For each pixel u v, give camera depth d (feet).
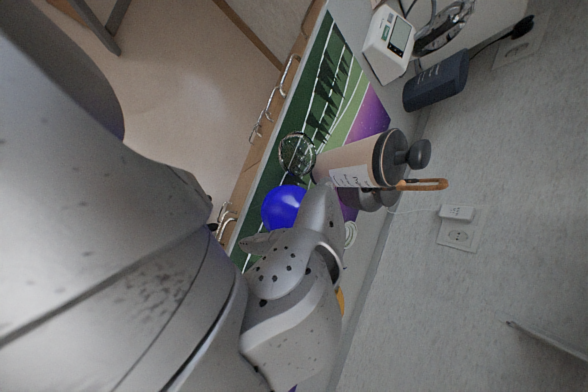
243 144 3.439
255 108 3.453
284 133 0.913
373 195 1.030
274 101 2.258
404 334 1.398
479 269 1.166
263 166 0.881
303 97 0.944
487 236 1.188
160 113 2.605
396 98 1.546
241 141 3.405
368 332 1.648
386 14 1.086
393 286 1.600
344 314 1.689
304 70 0.917
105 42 2.022
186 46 2.646
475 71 1.643
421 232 1.556
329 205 0.404
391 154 0.608
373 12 1.164
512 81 1.371
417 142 0.541
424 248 1.491
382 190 0.915
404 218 1.736
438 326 1.241
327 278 0.213
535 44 1.312
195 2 2.617
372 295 1.742
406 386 1.277
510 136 1.266
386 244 1.805
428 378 1.193
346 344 1.723
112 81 2.262
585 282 0.843
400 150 0.644
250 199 0.870
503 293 1.044
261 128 2.542
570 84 1.106
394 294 1.568
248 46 3.171
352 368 1.659
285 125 0.908
